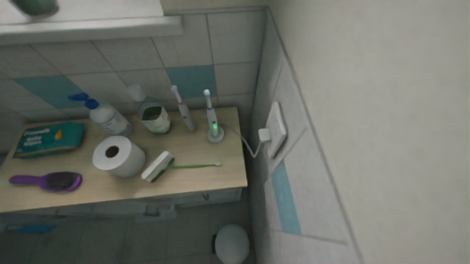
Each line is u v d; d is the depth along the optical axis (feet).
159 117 1.862
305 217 0.964
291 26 0.959
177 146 2.071
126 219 4.136
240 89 2.118
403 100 0.398
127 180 1.876
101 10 1.343
